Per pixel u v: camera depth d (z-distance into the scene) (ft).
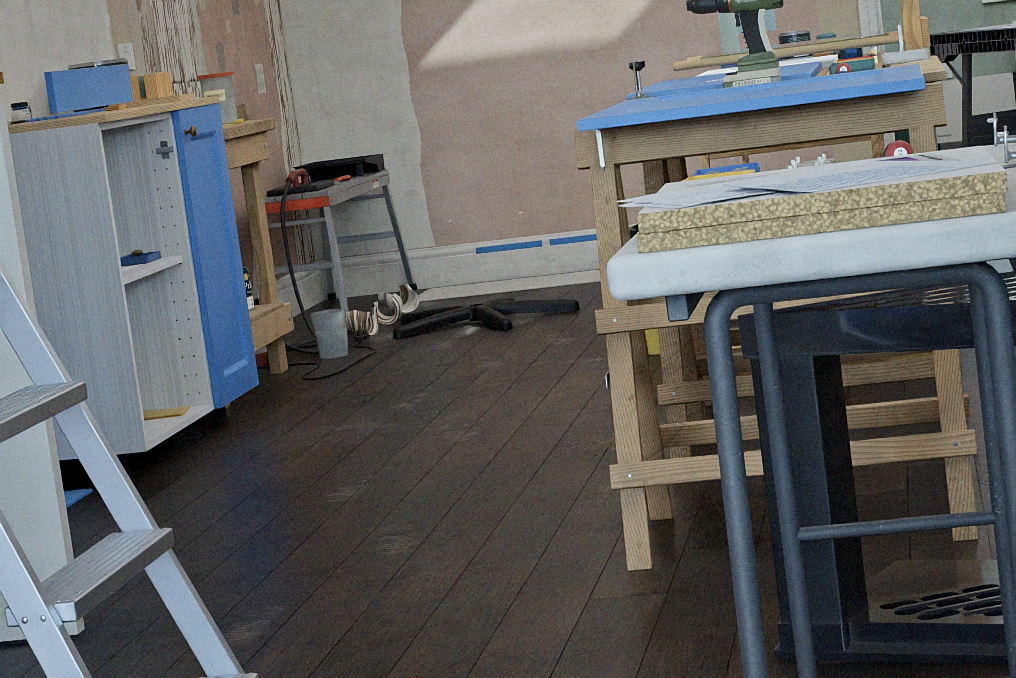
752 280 7.148
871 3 30.799
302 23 32.013
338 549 15.821
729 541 7.557
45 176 19.155
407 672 12.469
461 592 14.124
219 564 15.836
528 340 25.332
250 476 19.108
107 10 24.966
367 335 27.059
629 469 14.120
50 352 10.063
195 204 21.148
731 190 7.555
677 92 17.083
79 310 19.267
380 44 31.890
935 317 11.106
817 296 7.460
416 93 31.908
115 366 19.285
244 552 16.124
